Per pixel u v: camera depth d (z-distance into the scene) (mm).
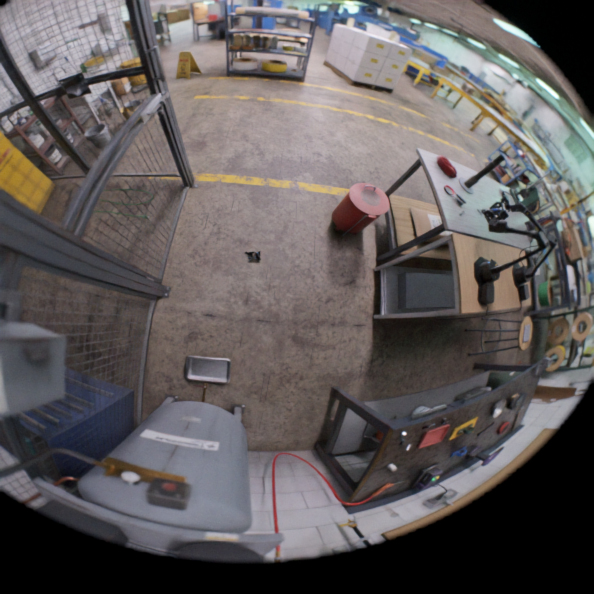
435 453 404
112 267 904
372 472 420
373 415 764
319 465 849
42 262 509
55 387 340
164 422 751
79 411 720
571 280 726
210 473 399
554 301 1193
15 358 251
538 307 1257
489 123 3518
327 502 382
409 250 1475
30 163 1473
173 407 961
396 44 1754
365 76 2692
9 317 355
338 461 870
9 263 383
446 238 915
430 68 2829
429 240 1460
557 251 1008
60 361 388
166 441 558
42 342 342
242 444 749
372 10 3297
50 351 361
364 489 358
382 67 2394
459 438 417
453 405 630
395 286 1491
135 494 199
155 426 702
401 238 1510
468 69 6499
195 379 1326
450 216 922
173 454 471
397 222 1561
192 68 2843
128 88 2688
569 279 734
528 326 814
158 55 644
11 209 377
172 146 1349
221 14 4004
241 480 420
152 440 557
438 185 999
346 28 2012
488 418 427
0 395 169
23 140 1379
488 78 5493
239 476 442
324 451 971
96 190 727
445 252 1476
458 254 830
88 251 752
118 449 472
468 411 495
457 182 1027
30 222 438
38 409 536
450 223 905
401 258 1325
